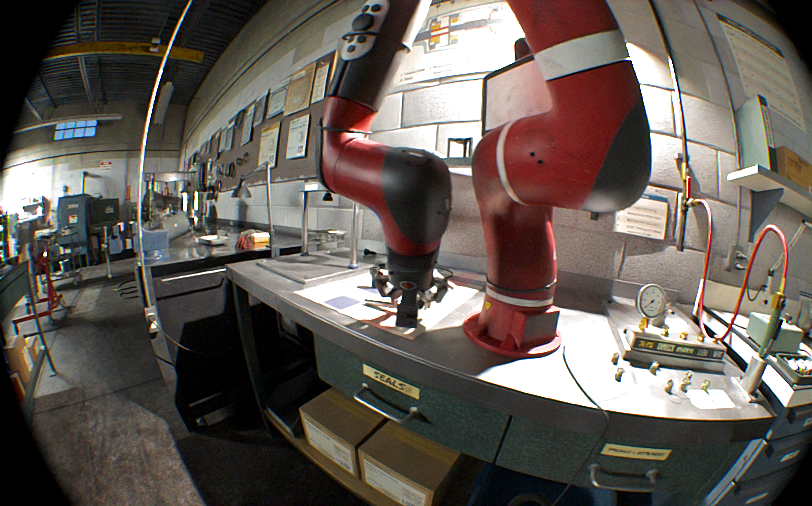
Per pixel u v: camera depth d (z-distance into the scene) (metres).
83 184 2.055
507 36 0.818
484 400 0.343
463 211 1.054
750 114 0.262
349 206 1.375
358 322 0.499
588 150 0.212
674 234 0.642
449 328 0.506
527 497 0.612
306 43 1.471
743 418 0.117
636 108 0.164
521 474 0.729
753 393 0.139
